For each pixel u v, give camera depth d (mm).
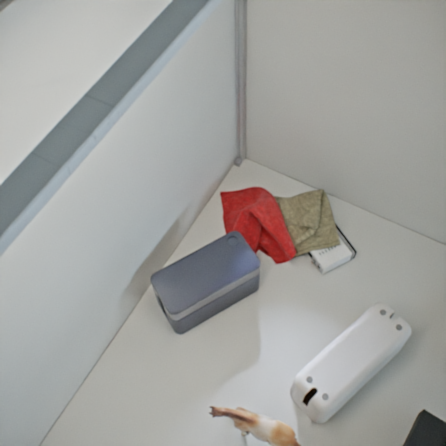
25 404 1085
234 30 1217
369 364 1183
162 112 1078
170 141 1166
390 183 1377
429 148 1217
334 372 1176
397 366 1290
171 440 1222
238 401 1261
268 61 1268
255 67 1306
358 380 1170
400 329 1219
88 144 459
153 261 1371
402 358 1299
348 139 1332
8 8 634
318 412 1157
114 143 967
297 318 1360
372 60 1113
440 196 1319
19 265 868
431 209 1372
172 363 1312
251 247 1428
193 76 1133
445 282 1396
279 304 1381
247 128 1509
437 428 1170
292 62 1231
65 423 1249
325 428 1224
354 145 1337
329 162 1438
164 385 1286
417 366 1288
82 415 1257
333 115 1294
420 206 1385
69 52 760
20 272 878
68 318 1093
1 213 421
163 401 1267
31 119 749
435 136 1182
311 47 1169
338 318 1356
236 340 1336
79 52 779
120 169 1026
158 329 1358
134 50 510
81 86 816
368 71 1140
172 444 1218
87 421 1250
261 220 1409
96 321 1218
